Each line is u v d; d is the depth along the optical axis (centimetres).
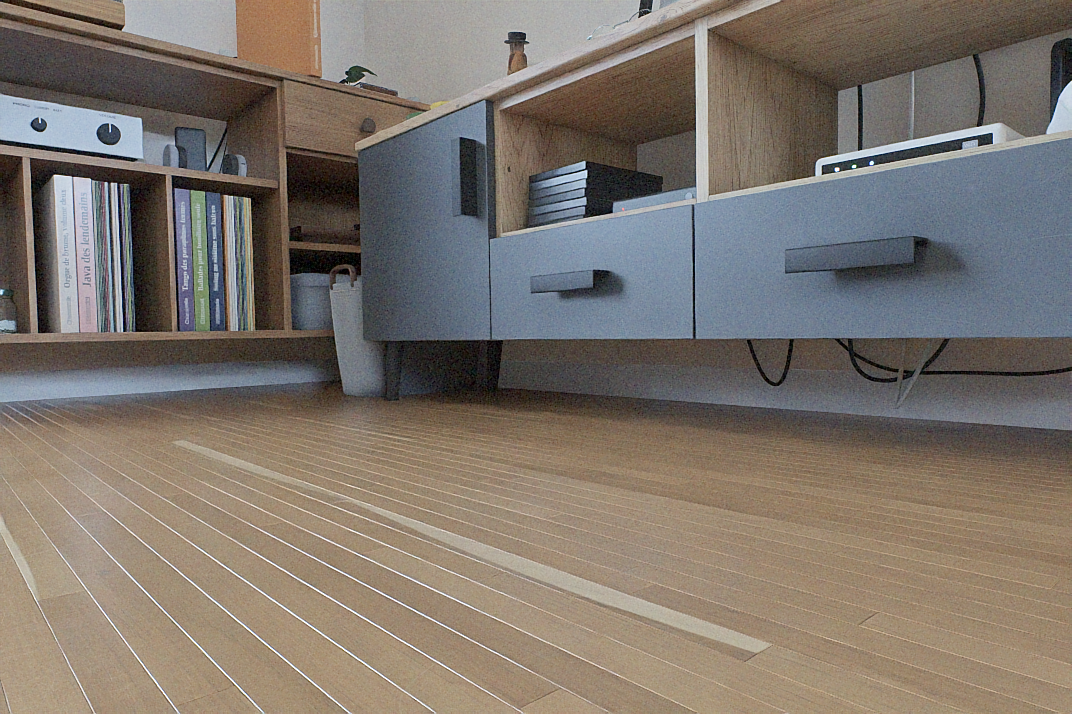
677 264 88.8
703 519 53.1
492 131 117.2
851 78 104.6
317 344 219.8
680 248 88.4
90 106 178.1
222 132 199.6
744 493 61.2
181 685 29.2
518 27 172.7
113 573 43.3
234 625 35.2
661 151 142.2
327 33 220.1
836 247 70.3
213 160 195.7
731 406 128.9
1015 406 97.9
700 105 87.7
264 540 49.7
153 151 187.9
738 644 32.1
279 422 117.3
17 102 136.6
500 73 178.5
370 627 34.7
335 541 49.2
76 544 49.6
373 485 67.2
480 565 43.6
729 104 90.1
